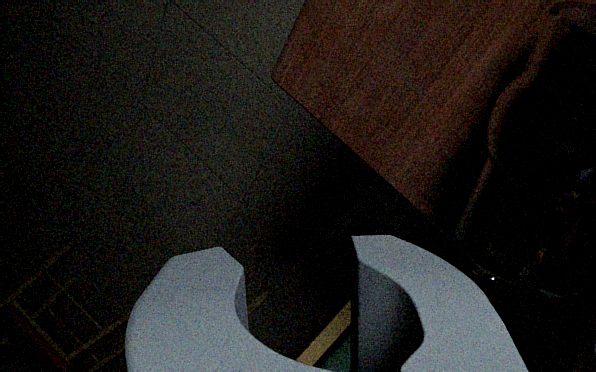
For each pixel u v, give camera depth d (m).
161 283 0.160
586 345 0.381
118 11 1.867
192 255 0.182
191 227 2.262
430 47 0.410
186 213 2.232
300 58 0.485
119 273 2.898
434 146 0.450
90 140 2.397
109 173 2.440
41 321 4.218
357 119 0.482
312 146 1.657
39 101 2.501
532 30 0.361
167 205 2.286
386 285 0.156
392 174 0.489
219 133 1.872
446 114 0.430
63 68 2.245
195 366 0.121
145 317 0.140
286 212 1.872
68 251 3.020
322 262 1.892
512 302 0.870
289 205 1.846
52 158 2.703
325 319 2.043
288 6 1.459
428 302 0.139
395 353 0.157
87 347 2.764
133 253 2.685
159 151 2.130
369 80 0.455
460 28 0.389
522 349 0.905
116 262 2.852
